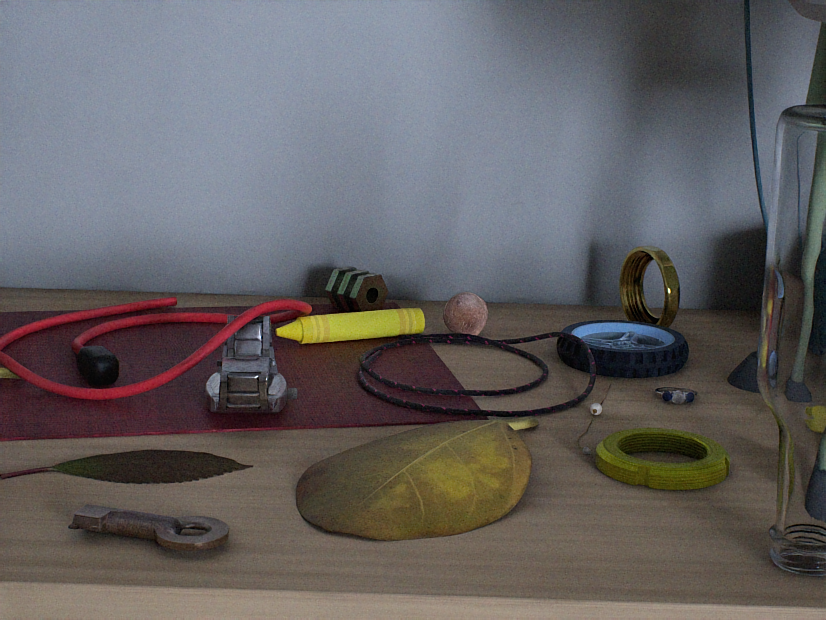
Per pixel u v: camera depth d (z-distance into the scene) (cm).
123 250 97.6
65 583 58.1
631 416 77.8
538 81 94.8
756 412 79.0
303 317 87.2
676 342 85.4
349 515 63.8
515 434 70.9
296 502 66.0
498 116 95.4
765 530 64.6
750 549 62.7
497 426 71.7
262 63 94.8
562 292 97.9
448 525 63.6
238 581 58.6
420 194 96.5
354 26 94.2
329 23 94.2
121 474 68.0
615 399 80.3
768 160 95.8
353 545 62.0
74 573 58.9
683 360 85.0
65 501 65.5
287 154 96.1
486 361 85.9
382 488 65.5
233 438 73.2
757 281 97.5
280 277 97.9
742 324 94.6
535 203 96.6
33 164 96.4
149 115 95.6
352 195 96.6
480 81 94.9
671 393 79.9
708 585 59.4
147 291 98.2
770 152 95.6
